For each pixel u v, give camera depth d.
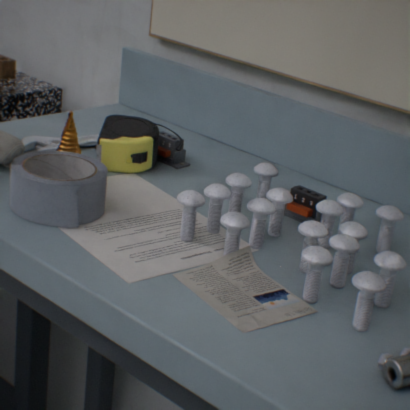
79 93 1.450
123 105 1.347
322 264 0.743
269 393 0.618
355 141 1.066
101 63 1.397
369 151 1.055
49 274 0.769
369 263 0.874
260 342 0.687
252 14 1.137
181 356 0.667
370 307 0.720
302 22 1.085
